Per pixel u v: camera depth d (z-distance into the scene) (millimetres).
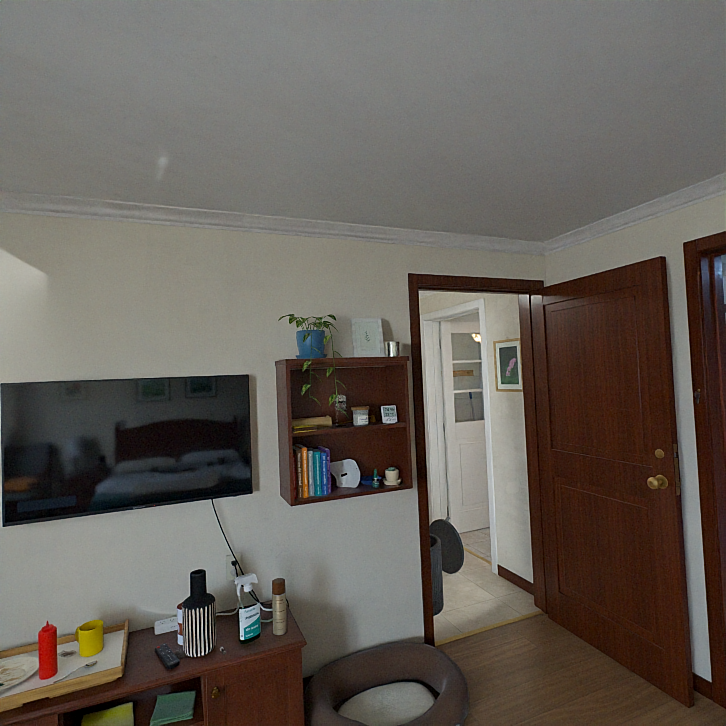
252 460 2200
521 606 2988
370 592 2398
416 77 1235
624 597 2330
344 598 2343
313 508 2303
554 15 1038
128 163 1647
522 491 3210
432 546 3167
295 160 1676
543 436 2819
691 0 1011
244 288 2224
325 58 1147
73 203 1933
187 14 992
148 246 2070
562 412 2679
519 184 1977
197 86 1235
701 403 2093
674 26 1087
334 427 2208
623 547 2328
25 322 1881
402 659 2276
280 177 1812
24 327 1879
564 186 2019
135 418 1964
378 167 1760
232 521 2153
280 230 2293
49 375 1904
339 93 1291
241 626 1818
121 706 1765
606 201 2224
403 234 2537
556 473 2728
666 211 2224
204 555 2099
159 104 1307
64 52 1090
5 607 1812
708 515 2077
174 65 1150
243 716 1739
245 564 2166
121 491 1931
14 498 1790
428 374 4375
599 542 2462
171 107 1324
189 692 1831
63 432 1862
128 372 2016
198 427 2058
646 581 2216
